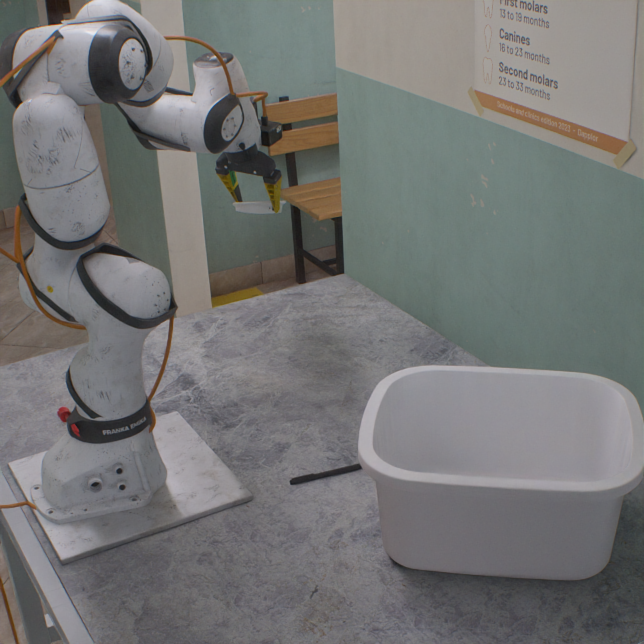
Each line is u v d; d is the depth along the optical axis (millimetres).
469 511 1416
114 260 1508
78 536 1605
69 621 1458
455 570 1484
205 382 2029
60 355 2164
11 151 5308
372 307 2282
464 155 2008
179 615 1455
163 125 1763
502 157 1900
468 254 2099
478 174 1985
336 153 4500
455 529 1439
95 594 1502
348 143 2415
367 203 2417
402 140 2197
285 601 1471
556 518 1398
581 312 1826
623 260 1686
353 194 2466
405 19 2047
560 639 1375
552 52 1683
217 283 4512
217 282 4510
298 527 1617
